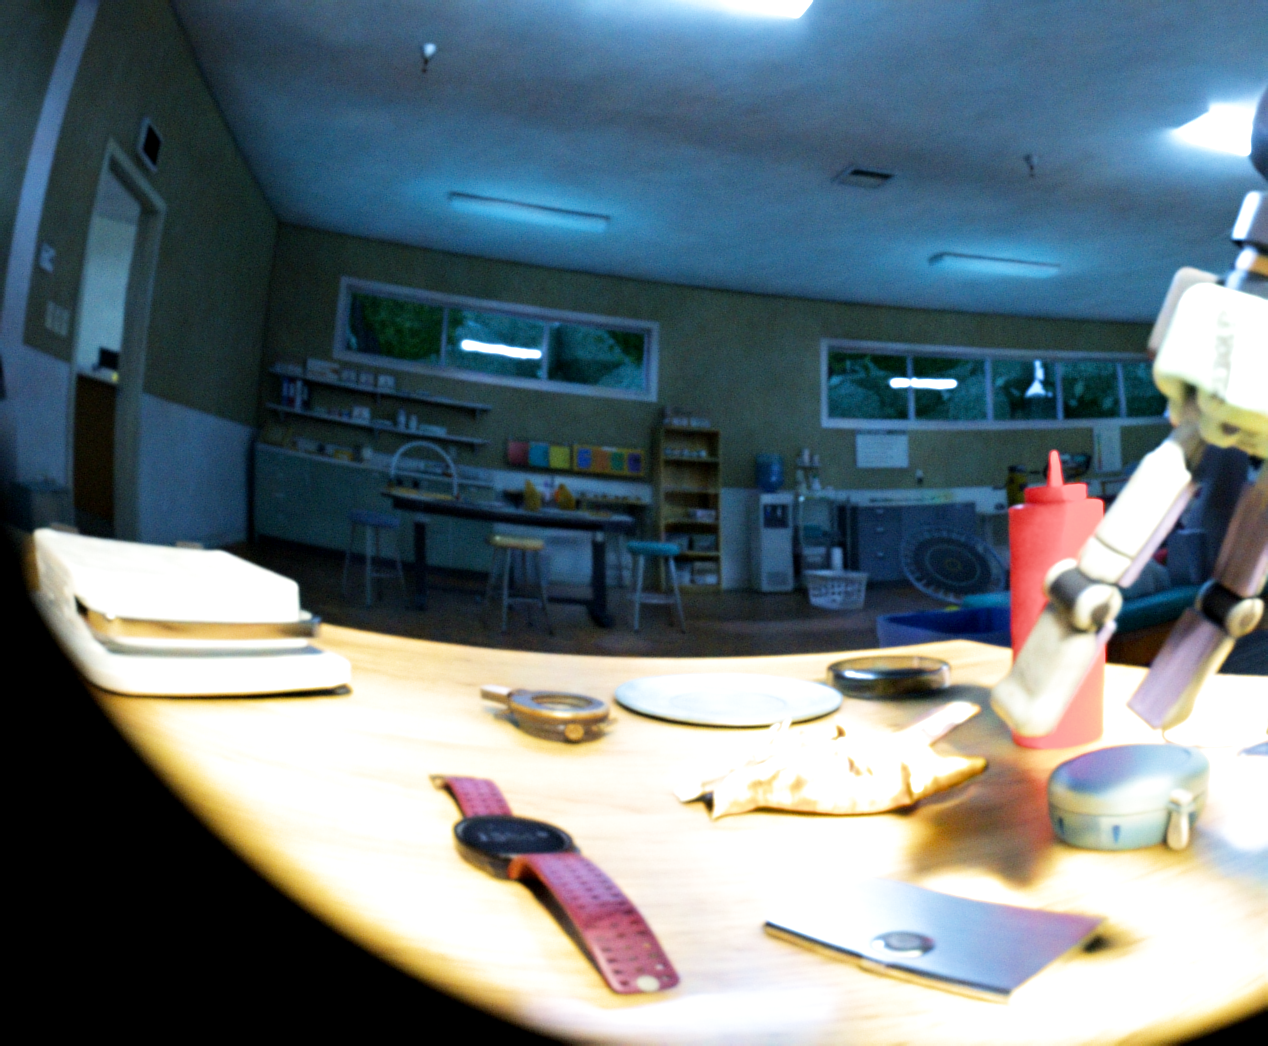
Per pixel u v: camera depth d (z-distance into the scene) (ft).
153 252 11.699
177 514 12.105
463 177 19.013
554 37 13.402
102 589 0.838
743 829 0.954
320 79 14.253
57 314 7.553
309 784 0.746
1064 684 0.566
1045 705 0.563
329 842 0.590
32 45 8.184
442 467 22.230
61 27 8.559
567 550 23.076
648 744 1.366
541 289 25.799
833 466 27.880
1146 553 0.581
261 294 20.658
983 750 1.372
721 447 25.280
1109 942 0.549
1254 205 0.646
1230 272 0.728
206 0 11.369
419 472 21.361
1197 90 15.544
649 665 2.170
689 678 1.952
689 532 24.891
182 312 13.507
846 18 13.196
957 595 23.037
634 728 1.473
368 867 0.564
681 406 25.368
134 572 0.955
